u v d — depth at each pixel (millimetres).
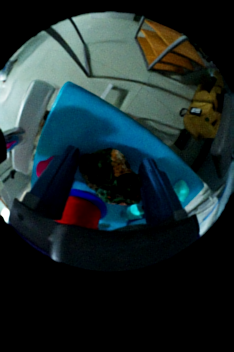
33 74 719
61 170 65
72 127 112
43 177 53
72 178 88
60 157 76
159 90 807
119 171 95
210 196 158
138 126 111
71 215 97
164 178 74
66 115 108
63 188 65
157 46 453
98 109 105
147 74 765
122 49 684
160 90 806
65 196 68
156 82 785
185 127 879
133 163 124
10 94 750
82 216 103
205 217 123
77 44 644
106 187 95
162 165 124
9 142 83
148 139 113
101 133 113
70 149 90
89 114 107
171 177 131
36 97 108
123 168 96
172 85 781
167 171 127
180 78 745
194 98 738
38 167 95
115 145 117
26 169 152
